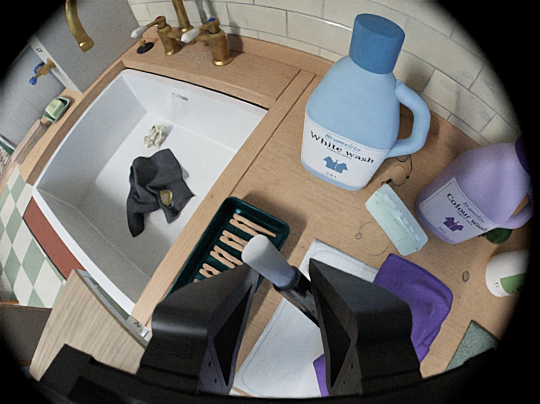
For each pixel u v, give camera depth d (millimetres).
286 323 345
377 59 171
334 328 99
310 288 131
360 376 52
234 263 370
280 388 311
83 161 694
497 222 213
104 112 674
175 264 392
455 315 303
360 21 153
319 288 113
